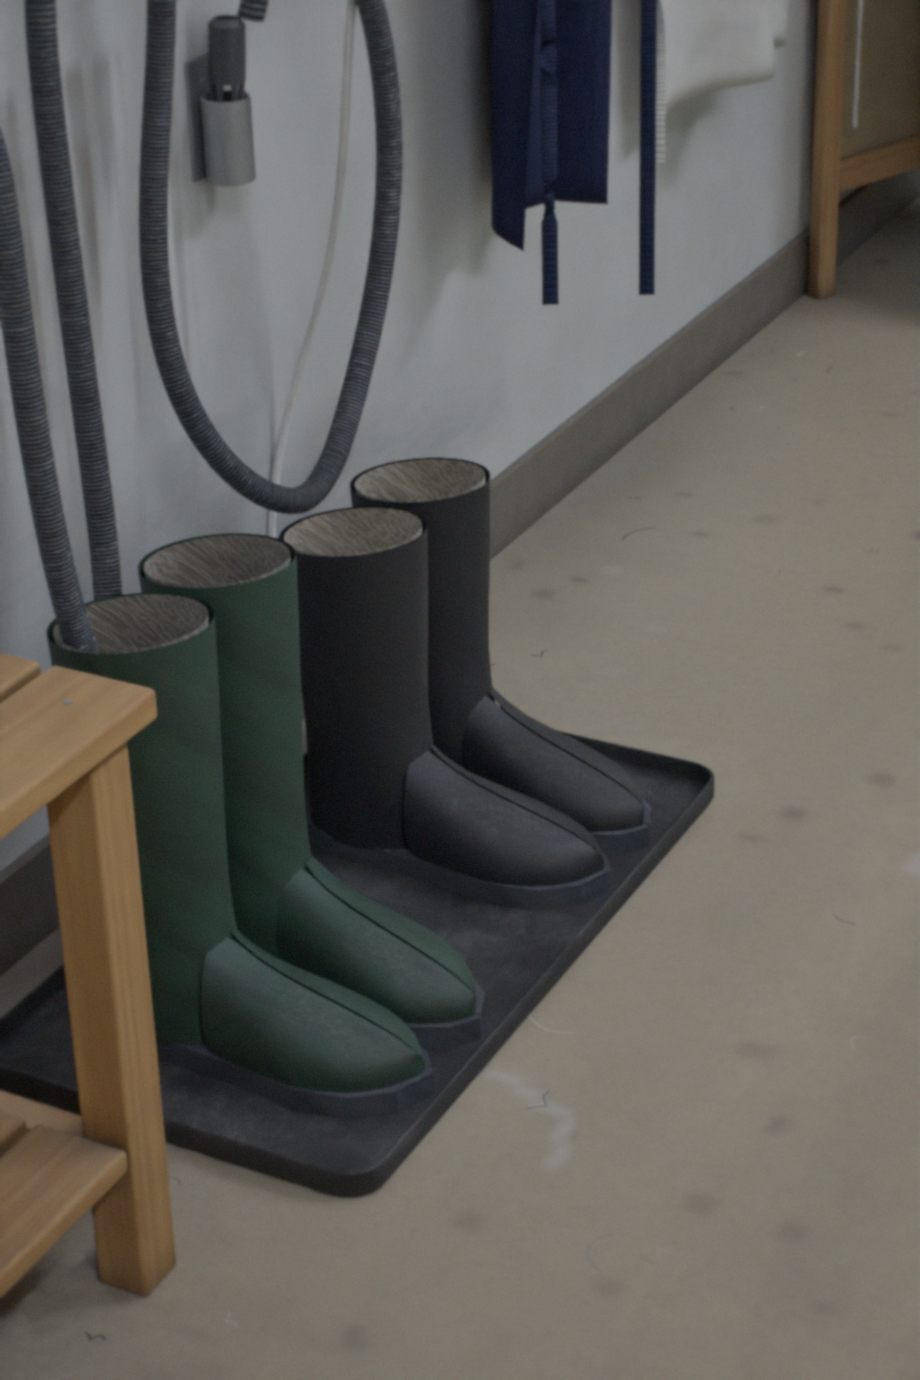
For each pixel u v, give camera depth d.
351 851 2.325
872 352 3.396
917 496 2.997
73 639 1.936
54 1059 2.080
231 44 2.168
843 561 2.852
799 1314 1.807
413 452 2.687
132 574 2.268
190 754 1.945
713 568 2.845
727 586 2.805
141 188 2.089
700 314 3.297
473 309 2.743
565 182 2.673
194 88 2.198
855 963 2.178
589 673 2.639
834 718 2.545
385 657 2.219
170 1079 2.053
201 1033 2.053
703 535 2.919
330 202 2.440
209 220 2.264
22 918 2.202
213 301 2.296
